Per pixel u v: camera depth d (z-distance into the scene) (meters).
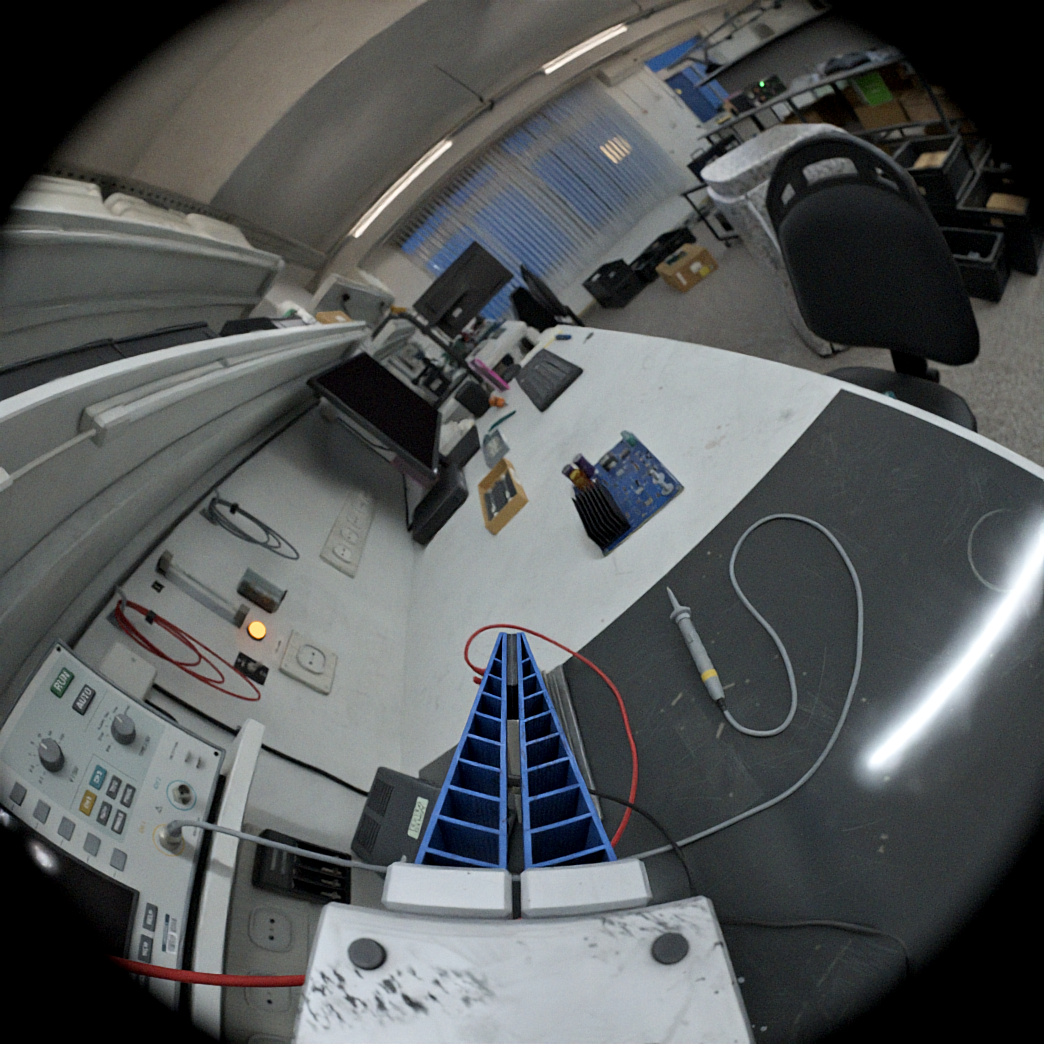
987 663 0.129
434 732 0.513
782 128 1.086
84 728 0.137
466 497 0.973
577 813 0.095
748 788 0.211
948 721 0.134
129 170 0.814
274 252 1.865
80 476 0.228
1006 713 0.104
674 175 4.120
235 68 0.739
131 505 0.324
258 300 1.110
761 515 0.336
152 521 0.477
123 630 0.325
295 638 0.544
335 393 0.826
